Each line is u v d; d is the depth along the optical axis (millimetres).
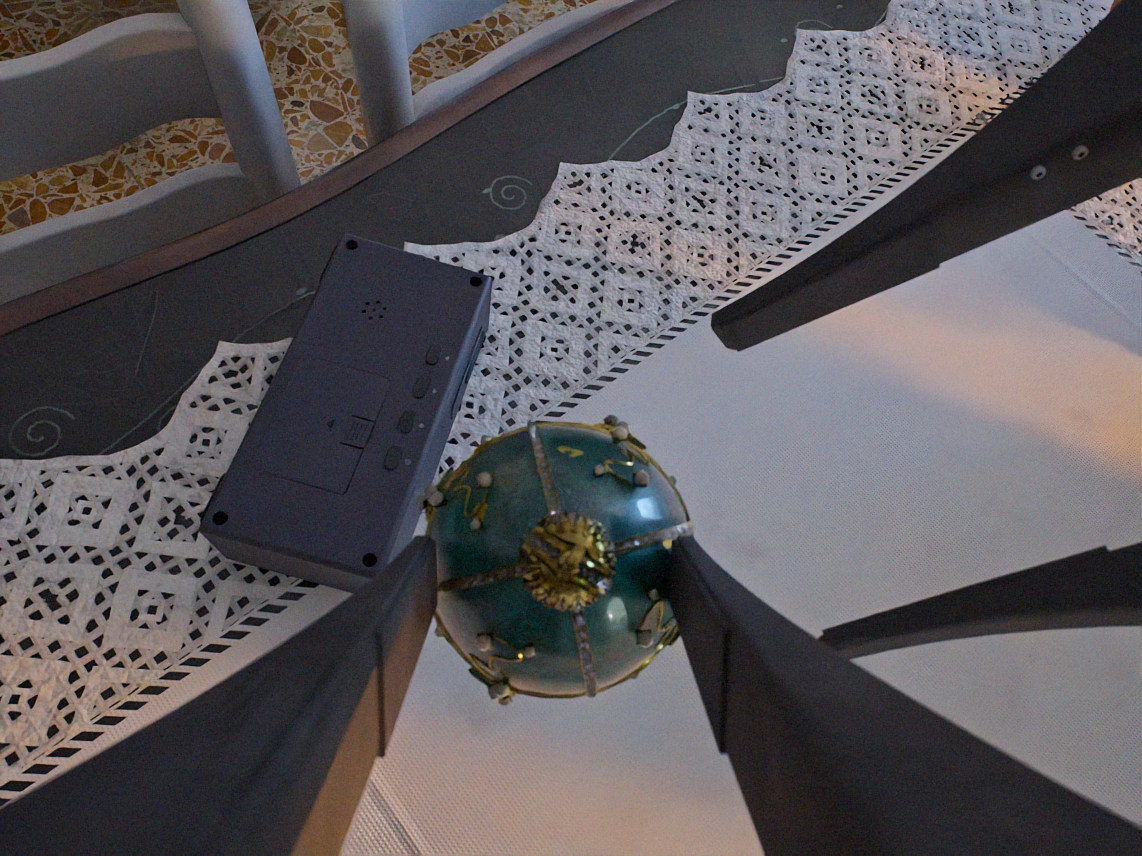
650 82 458
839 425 379
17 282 506
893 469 373
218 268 365
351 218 388
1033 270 439
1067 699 338
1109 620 139
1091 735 333
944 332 412
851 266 179
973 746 80
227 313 356
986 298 425
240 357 348
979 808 70
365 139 1424
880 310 412
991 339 414
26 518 307
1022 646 345
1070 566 136
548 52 453
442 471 340
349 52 1505
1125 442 399
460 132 421
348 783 98
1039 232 452
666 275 400
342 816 95
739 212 426
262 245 374
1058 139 161
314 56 1487
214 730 82
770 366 387
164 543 309
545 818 290
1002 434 390
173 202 514
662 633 170
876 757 78
